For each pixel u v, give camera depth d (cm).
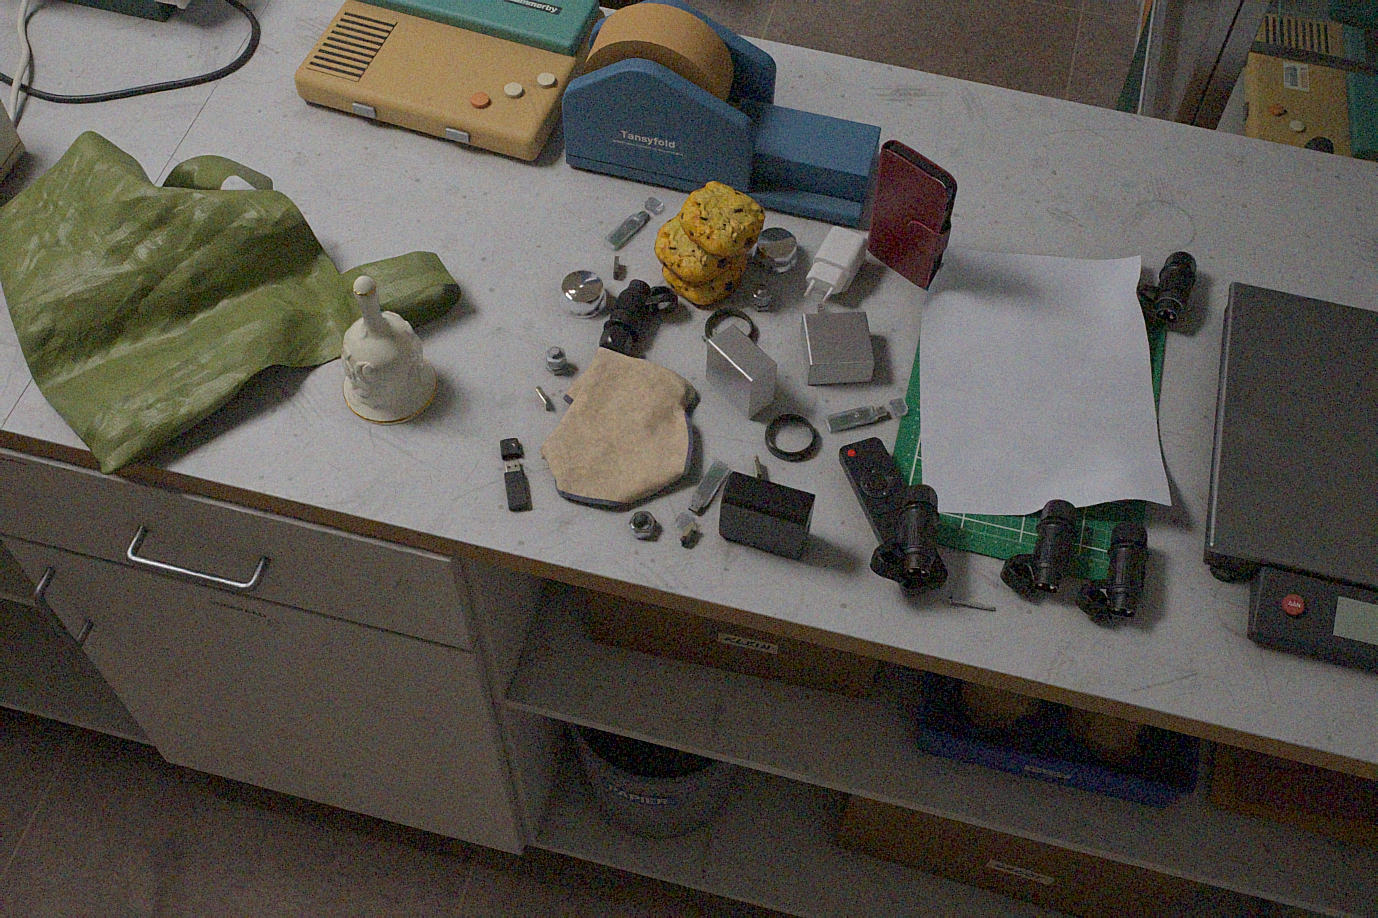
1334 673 120.4
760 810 196.3
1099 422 132.6
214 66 153.5
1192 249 144.6
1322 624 119.6
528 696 155.5
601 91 137.5
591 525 125.4
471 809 181.8
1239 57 152.2
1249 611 121.7
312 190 144.7
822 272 137.3
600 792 186.4
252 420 130.0
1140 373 135.6
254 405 130.8
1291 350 132.4
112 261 132.8
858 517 126.8
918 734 150.9
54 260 133.5
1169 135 152.9
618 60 137.4
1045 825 149.8
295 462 127.8
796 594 122.6
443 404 131.6
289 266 137.7
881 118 152.8
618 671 157.4
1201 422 133.4
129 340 133.4
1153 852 148.7
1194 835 149.8
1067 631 121.6
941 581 121.4
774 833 194.7
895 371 135.3
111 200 133.0
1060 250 143.9
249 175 139.8
